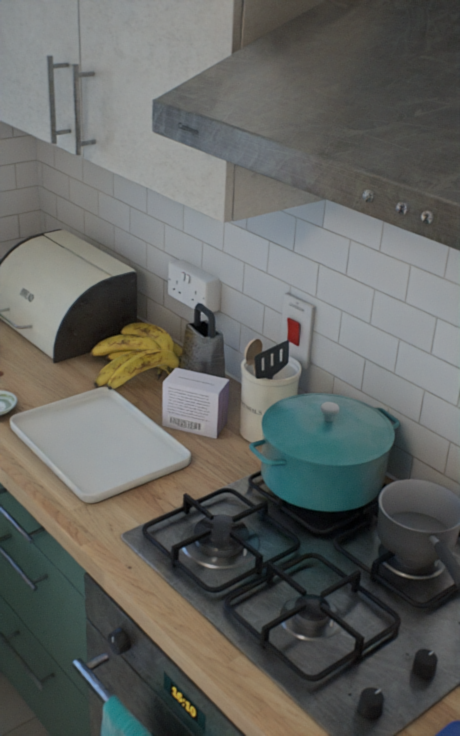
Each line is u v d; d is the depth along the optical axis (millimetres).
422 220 965
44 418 1935
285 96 1159
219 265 2062
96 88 1685
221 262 2053
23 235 2671
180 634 1412
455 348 1591
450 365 1611
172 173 1572
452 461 1671
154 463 1807
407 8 1150
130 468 1788
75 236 2399
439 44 1084
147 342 2115
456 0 1116
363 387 1802
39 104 1868
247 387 1849
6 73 1942
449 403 1638
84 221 2486
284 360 1767
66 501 1694
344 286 1765
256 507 1628
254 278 1976
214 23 1380
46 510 1668
